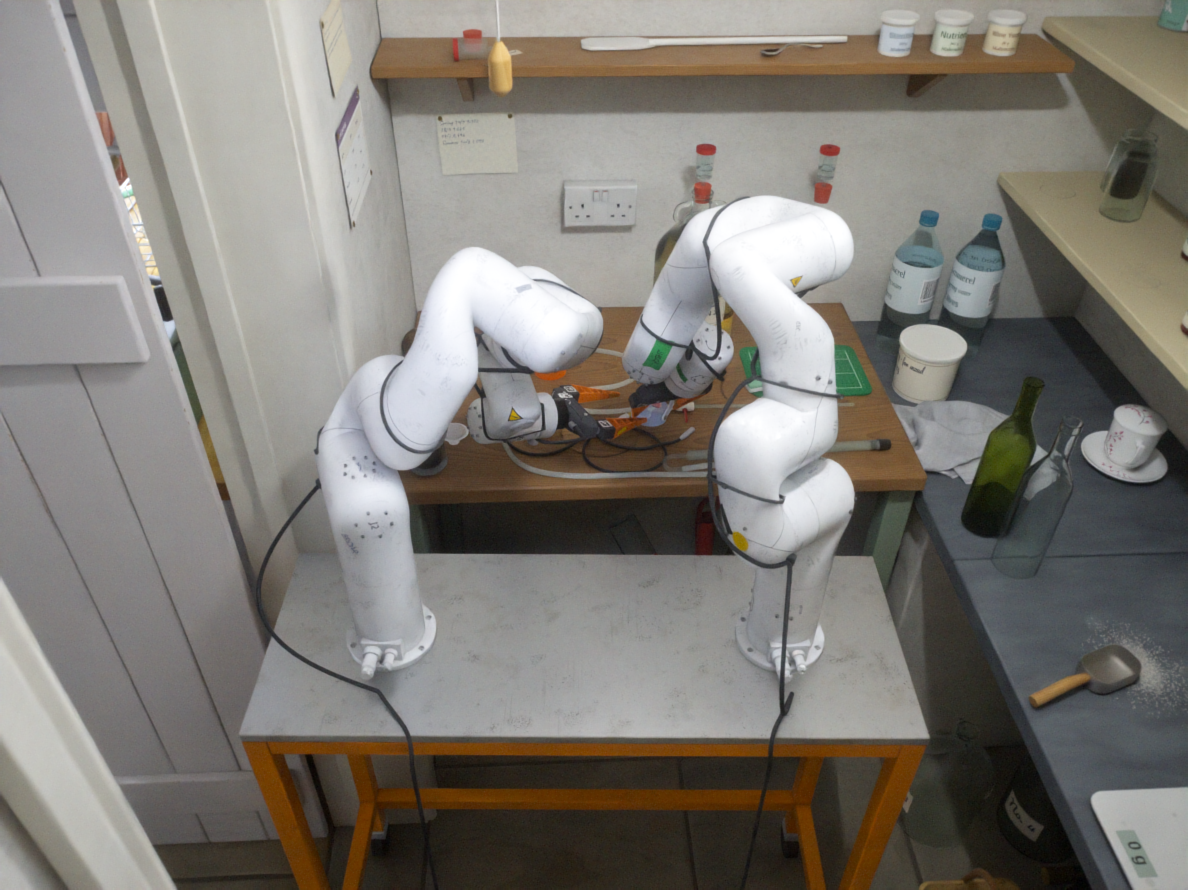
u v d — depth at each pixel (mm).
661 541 2577
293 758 1825
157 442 1326
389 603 1240
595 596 1409
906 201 1981
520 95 1799
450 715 1246
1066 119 1885
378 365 1162
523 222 1964
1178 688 1377
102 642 1585
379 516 1133
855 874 1454
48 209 1103
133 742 1766
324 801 2093
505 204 1937
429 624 1352
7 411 1280
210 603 1539
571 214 1919
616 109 1826
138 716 1717
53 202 1098
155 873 637
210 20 1011
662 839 2032
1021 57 1658
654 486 1641
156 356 1237
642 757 2189
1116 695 1366
